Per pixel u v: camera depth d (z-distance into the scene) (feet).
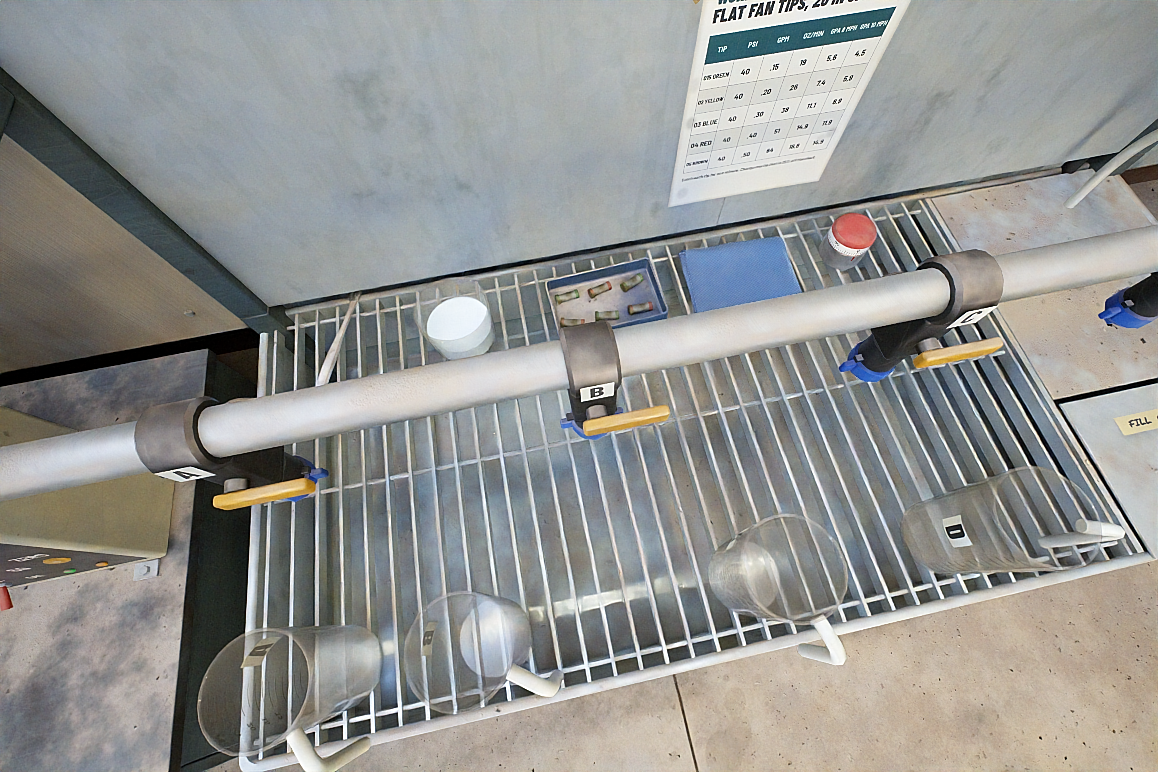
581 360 1.025
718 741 3.854
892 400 2.281
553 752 3.848
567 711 3.949
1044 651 4.043
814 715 3.907
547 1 1.407
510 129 1.749
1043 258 1.117
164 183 1.668
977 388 2.290
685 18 1.527
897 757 3.794
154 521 2.131
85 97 1.388
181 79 1.397
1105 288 2.437
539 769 3.809
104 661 2.018
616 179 2.058
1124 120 2.374
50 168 1.506
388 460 2.188
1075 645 4.055
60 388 2.487
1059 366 2.285
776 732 3.869
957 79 1.951
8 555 1.708
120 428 1.011
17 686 1.990
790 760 3.800
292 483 1.145
